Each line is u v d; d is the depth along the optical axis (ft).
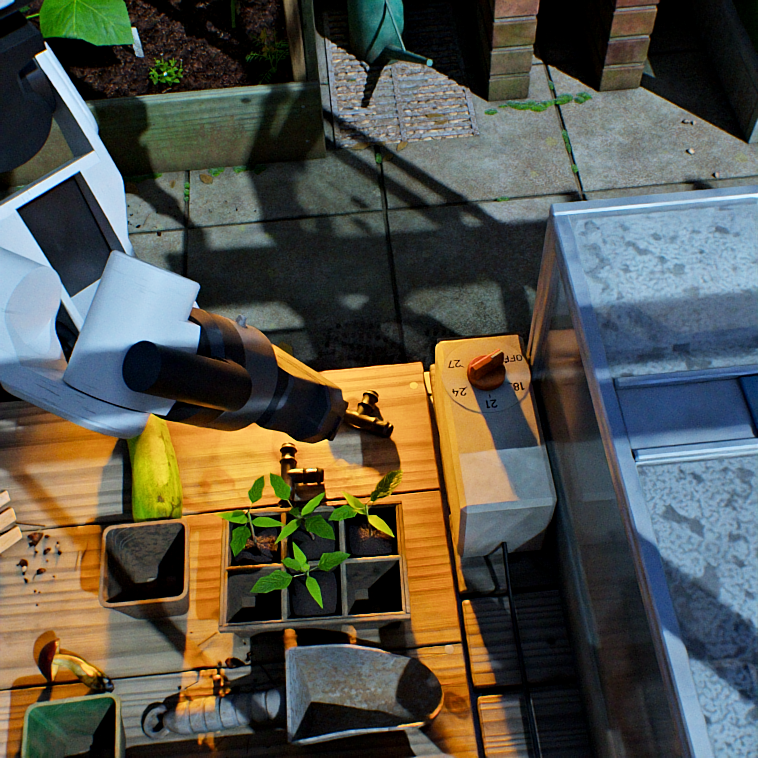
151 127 7.105
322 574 2.696
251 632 2.708
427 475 3.021
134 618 2.801
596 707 2.436
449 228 7.085
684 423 2.064
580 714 2.612
